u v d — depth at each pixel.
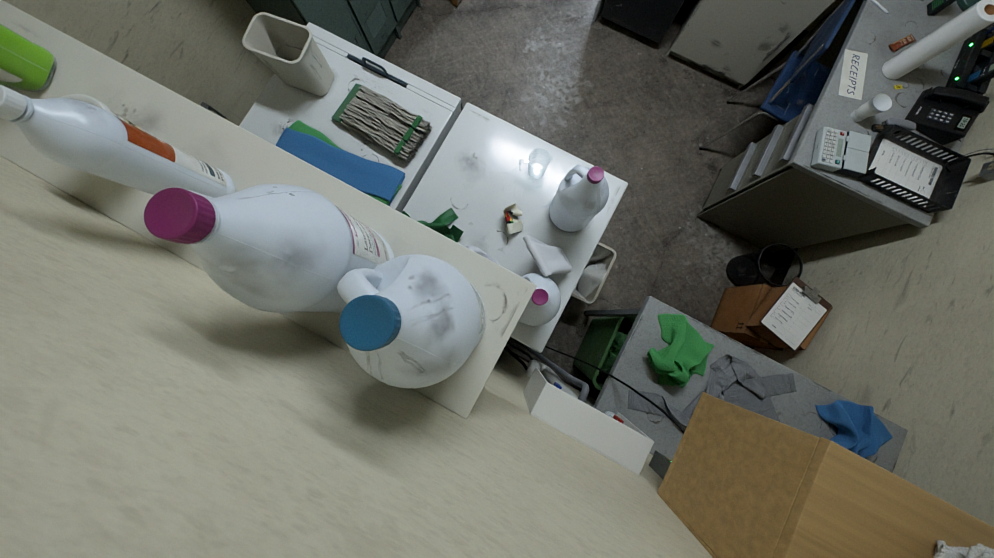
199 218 0.238
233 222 0.266
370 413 0.371
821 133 1.343
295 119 1.135
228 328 0.389
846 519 0.414
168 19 1.450
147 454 0.190
